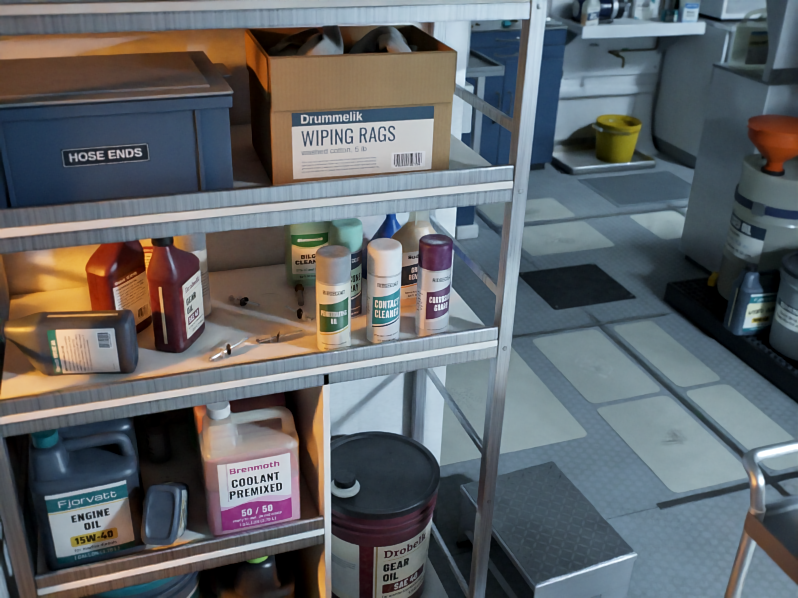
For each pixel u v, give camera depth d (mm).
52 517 1581
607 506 2664
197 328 1654
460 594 2333
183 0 1234
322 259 1546
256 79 1503
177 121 1359
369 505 1967
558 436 2970
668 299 3867
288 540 1754
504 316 1675
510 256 1616
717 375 3349
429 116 1506
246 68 1757
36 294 1808
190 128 1371
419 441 2316
